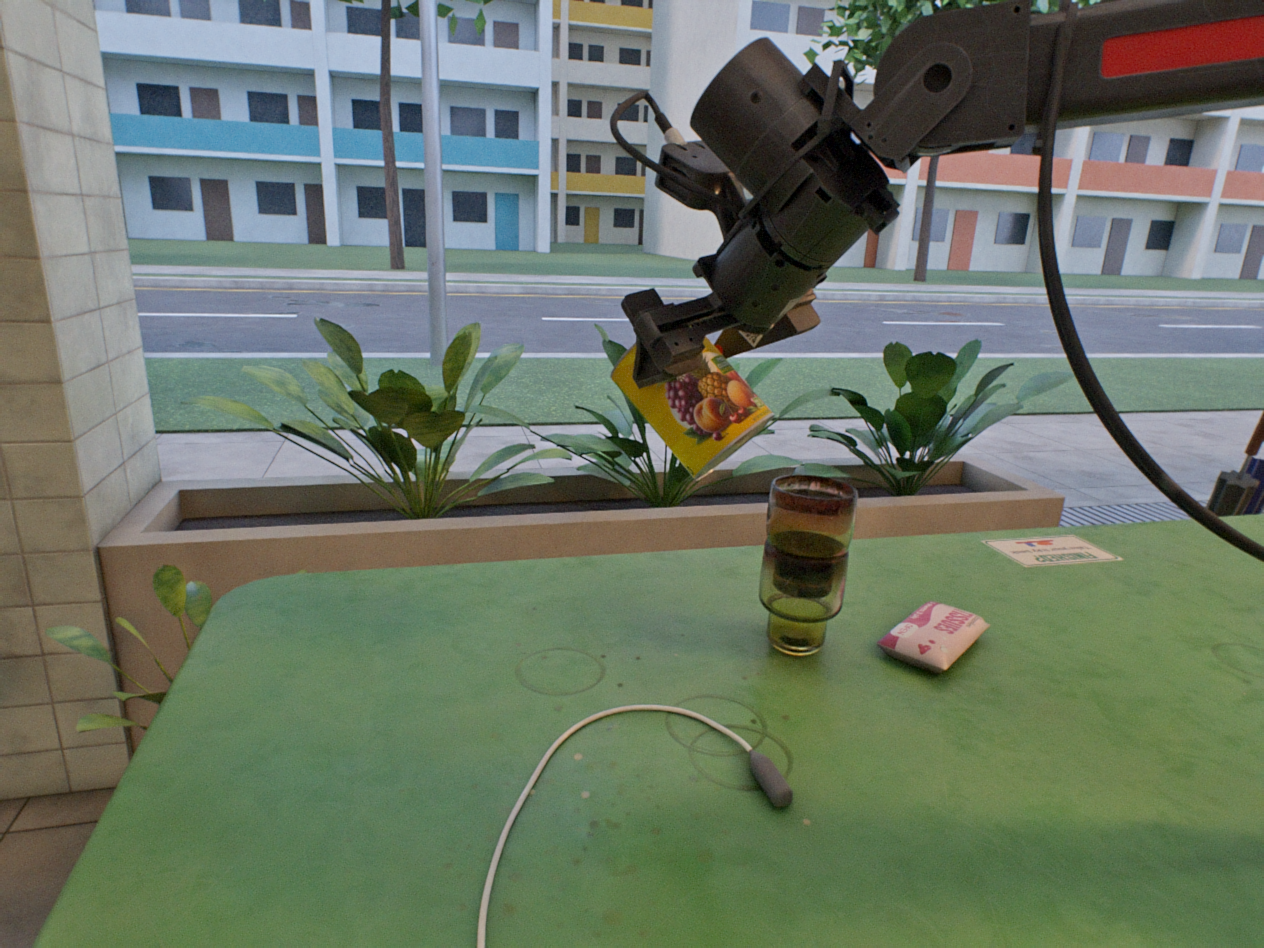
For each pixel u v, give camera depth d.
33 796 1.510
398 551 1.556
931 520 1.843
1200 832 0.477
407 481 1.662
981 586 0.804
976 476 2.153
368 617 0.692
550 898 0.412
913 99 0.387
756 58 0.417
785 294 0.476
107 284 1.515
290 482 1.798
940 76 0.396
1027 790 0.507
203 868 0.421
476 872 0.426
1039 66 0.375
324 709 0.561
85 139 1.439
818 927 0.401
